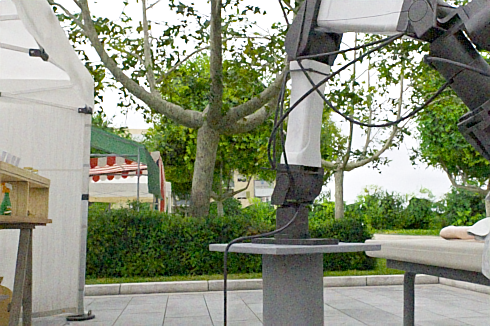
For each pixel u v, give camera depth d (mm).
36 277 4297
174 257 6778
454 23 711
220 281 6080
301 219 910
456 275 864
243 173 35467
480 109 667
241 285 6117
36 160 4411
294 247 788
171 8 13675
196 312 4531
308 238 914
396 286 6367
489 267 699
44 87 4505
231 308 4738
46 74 4445
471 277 820
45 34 2979
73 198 4436
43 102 4436
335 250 836
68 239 4391
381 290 5987
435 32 711
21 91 4427
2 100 4431
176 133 29613
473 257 756
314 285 880
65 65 3357
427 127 30270
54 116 4479
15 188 3418
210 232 6892
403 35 728
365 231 7370
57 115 4485
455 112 27205
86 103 4210
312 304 872
